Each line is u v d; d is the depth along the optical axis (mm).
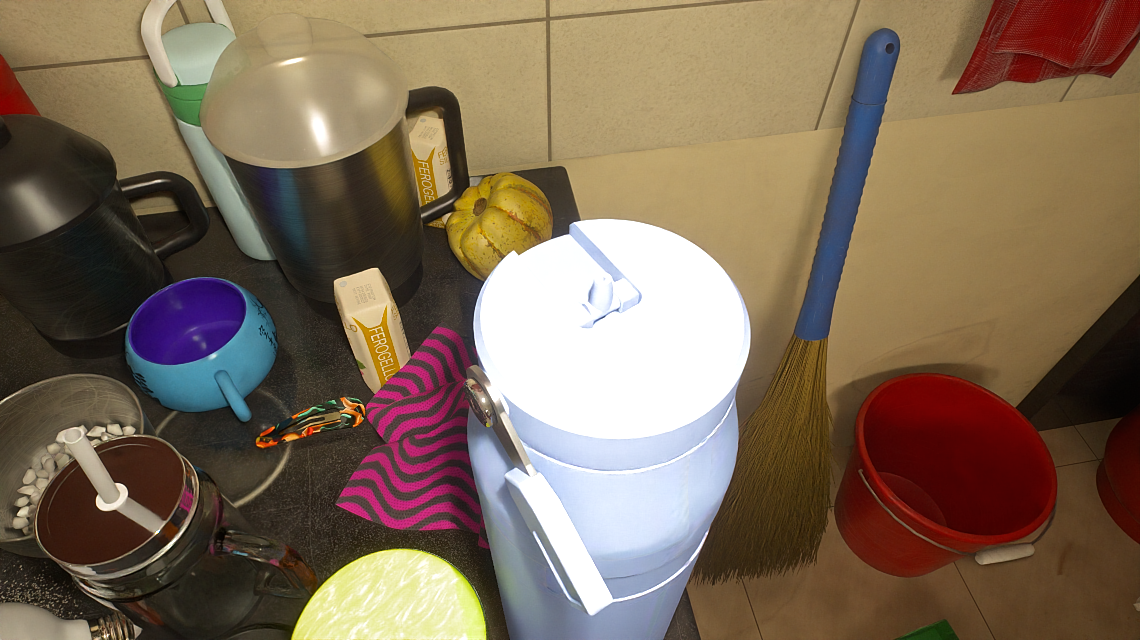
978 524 1283
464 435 518
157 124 653
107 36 586
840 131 816
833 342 1166
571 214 714
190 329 610
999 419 1233
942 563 1223
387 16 614
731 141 799
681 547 247
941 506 1396
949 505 1375
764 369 1193
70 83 610
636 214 861
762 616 1278
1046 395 1399
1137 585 1310
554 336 206
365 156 495
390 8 609
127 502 368
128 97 629
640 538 228
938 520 1387
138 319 556
